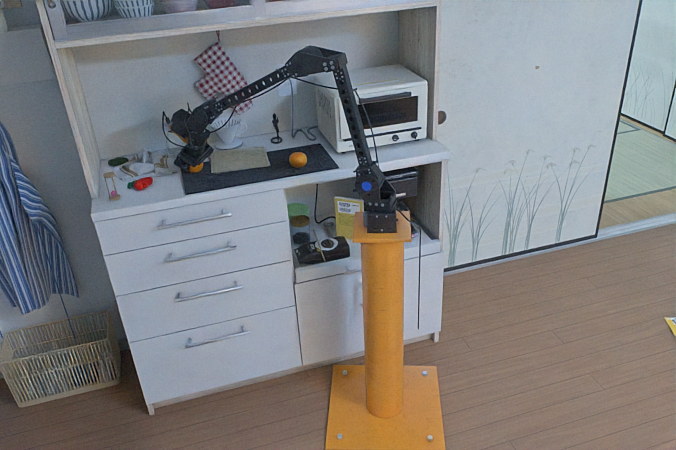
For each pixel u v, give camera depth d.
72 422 2.269
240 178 1.975
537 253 3.112
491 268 3.014
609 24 2.621
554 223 3.071
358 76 2.155
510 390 2.300
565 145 2.859
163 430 2.213
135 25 1.717
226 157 2.125
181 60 2.113
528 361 2.431
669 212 3.408
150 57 2.078
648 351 2.447
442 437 2.109
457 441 2.106
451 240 2.920
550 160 2.874
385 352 2.039
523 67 2.592
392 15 2.265
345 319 2.323
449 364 2.438
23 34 1.920
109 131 2.152
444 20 2.385
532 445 2.076
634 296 2.763
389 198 1.791
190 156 1.942
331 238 2.268
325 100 2.115
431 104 2.135
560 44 2.594
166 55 2.090
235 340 2.211
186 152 1.968
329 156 2.097
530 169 2.862
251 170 2.026
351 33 2.250
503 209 2.927
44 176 2.176
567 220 3.089
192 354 2.182
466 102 2.588
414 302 2.389
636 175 3.832
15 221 2.125
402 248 1.875
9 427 2.262
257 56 2.186
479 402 2.256
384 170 2.087
